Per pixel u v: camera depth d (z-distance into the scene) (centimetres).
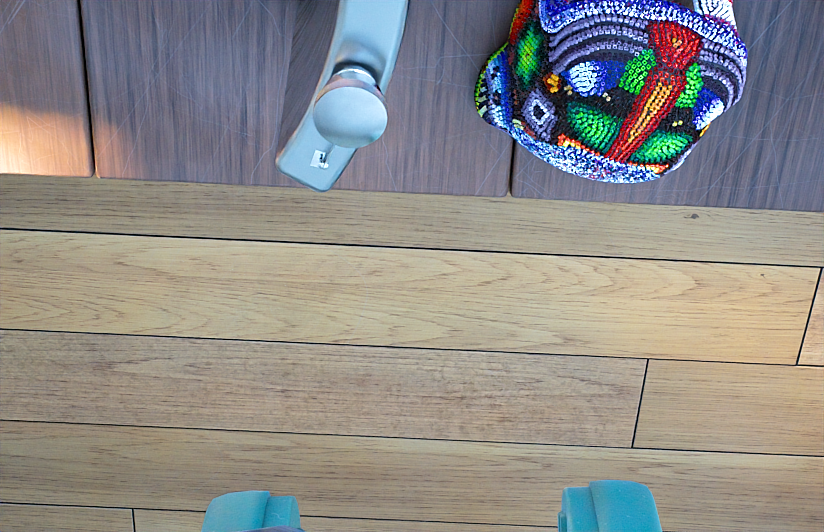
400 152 71.2
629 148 61.7
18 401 184.9
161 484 193.1
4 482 193.3
